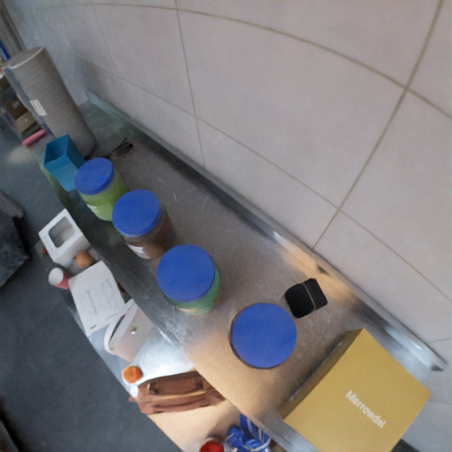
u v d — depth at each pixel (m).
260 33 0.225
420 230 0.243
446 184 0.184
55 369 1.633
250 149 0.398
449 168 0.172
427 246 0.247
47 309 1.873
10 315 1.851
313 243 0.453
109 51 0.487
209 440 0.670
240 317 0.343
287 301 0.461
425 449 0.880
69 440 1.357
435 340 0.331
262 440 0.689
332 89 0.218
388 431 0.277
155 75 0.435
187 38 0.303
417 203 0.226
